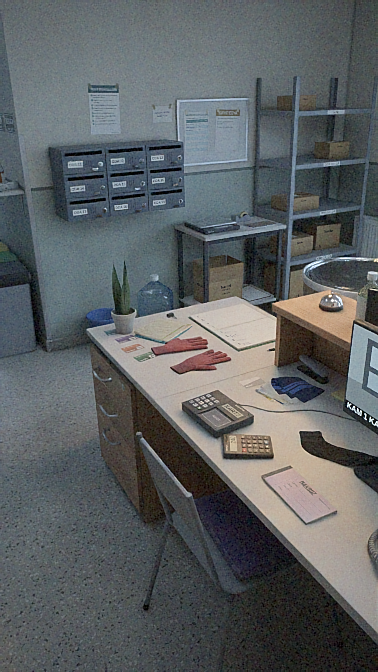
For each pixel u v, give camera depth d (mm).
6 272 3689
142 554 2193
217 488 2491
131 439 2186
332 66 4256
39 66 3253
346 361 1949
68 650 1818
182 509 1436
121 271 4005
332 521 1315
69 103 3411
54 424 3075
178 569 2120
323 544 1249
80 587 2051
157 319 2471
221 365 2077
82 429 3023
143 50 3514
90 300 3967
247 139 4121
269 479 1450
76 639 1854
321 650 1798
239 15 3741
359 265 2697
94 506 2455
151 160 3524
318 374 1934
